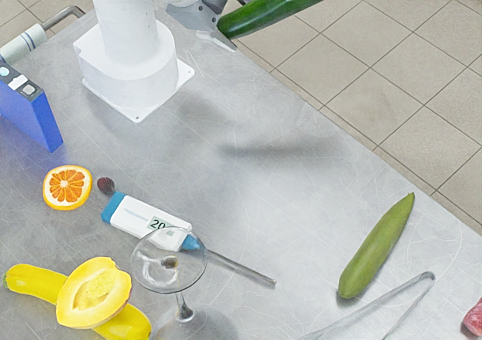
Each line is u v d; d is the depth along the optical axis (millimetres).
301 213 987
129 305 909
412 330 874
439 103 2101
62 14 1300
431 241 933
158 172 1060
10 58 1271
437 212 954
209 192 1028
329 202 989
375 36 2277
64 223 1037
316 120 1066
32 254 1017
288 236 971
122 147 1095
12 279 961
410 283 903
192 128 1094
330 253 947
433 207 959
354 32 2299
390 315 889
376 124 2096
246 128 1078
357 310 877
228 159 1053
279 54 2297
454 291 892
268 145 1056
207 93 1126
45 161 1103
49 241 1025
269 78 1123
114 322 891
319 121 1065
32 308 971
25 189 1080
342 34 2303
